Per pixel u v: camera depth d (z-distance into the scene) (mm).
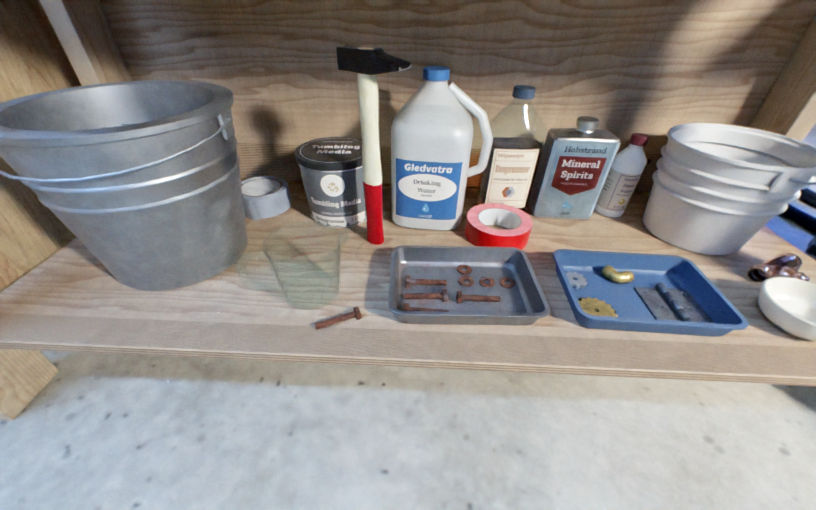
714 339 487
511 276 582
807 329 459
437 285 562
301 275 583
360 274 587
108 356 629
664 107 724
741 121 734
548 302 540
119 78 700
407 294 532
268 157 829
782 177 519
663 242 674
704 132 684
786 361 460
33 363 560
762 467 497
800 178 529
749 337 491
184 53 702
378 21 655
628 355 464
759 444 522
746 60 667
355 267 601
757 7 618
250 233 679
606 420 548
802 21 627
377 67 458
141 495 459
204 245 532
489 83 711
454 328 496
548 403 569
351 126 776
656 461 501
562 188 693
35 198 668
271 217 727
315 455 501
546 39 661
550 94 718
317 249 641
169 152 427
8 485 466
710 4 618
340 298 541
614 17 635
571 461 499
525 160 661
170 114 596
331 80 720
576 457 504
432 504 455
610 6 626
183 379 595
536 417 550
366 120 517
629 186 698
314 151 655
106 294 541
